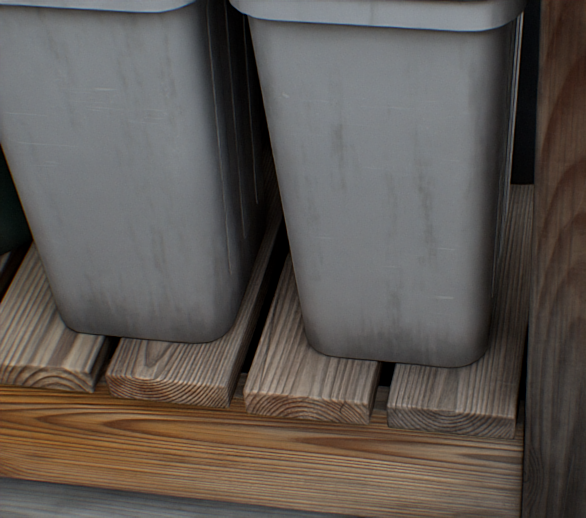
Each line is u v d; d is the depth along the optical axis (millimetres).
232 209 1157
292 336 1208
